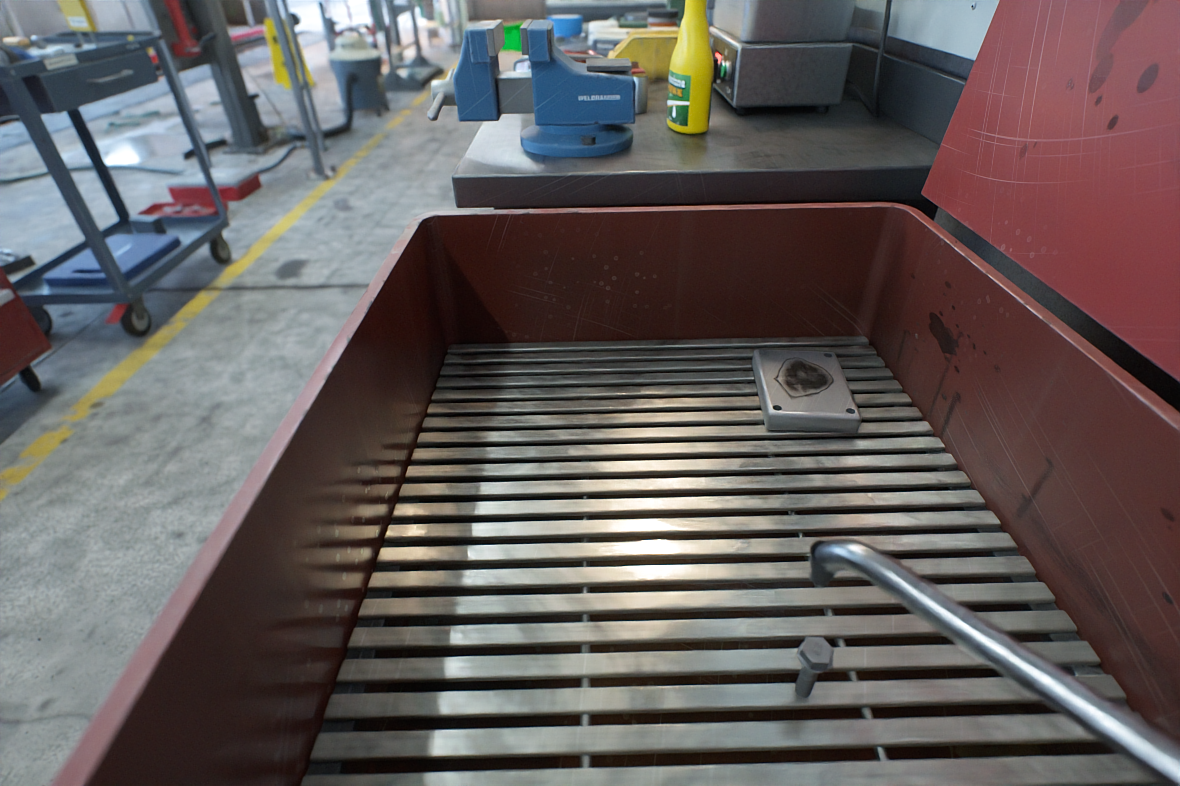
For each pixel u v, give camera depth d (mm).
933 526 501
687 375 679
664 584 462
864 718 384
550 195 712
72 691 1132
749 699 386
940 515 508
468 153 770
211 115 5183
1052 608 443
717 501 524
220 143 4365
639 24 1757
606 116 757
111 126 4899
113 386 1934
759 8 836
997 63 553
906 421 618
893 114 881
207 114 5218
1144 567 374
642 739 368
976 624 260
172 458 1653
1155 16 404
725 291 711
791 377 634
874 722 374
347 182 3619
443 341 721
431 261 670
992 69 560
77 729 1076
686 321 734
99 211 3266
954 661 405
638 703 385
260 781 314
